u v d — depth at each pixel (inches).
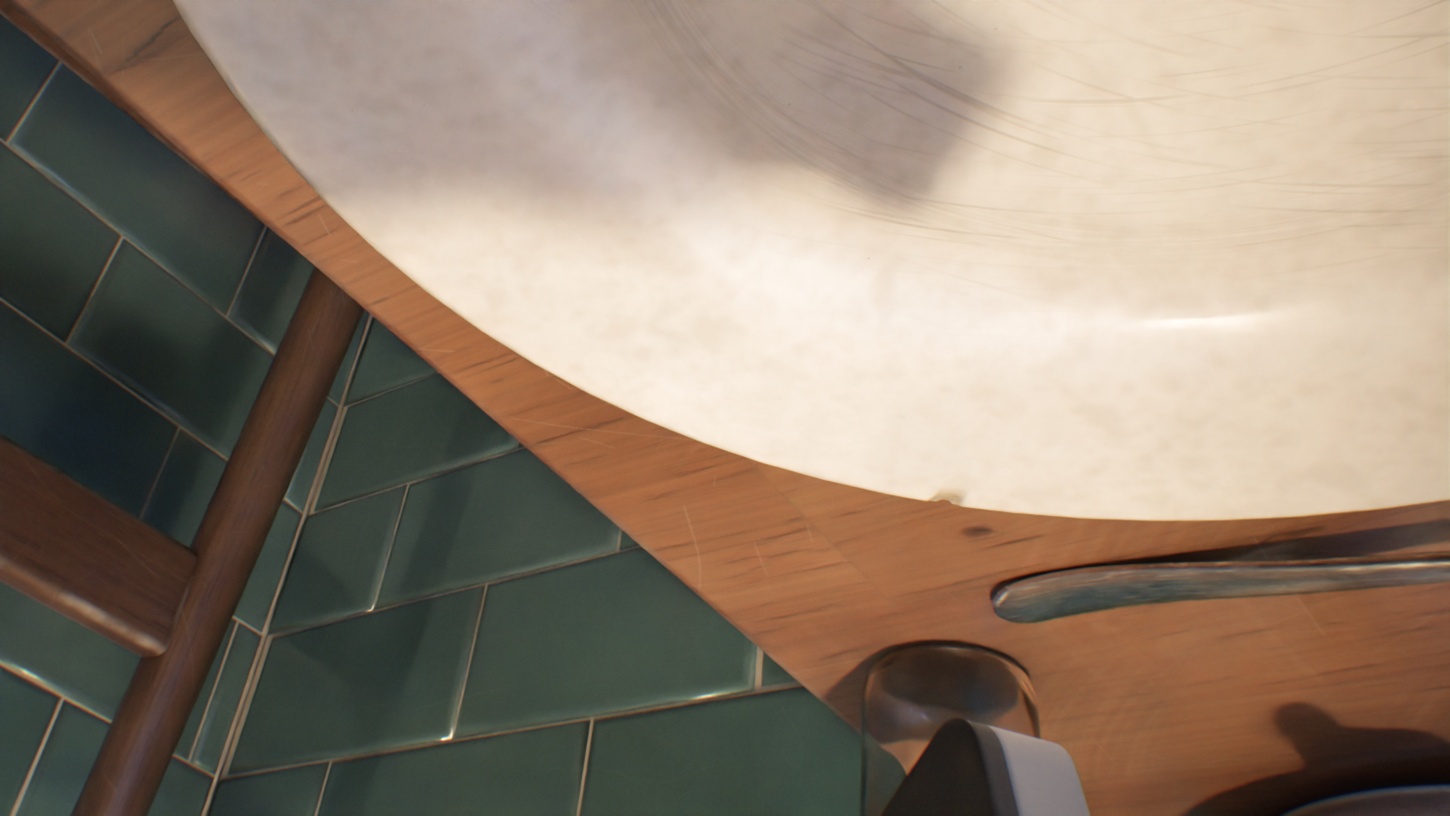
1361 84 6.18
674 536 11.02
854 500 10.20
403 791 29.35
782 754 23.93
